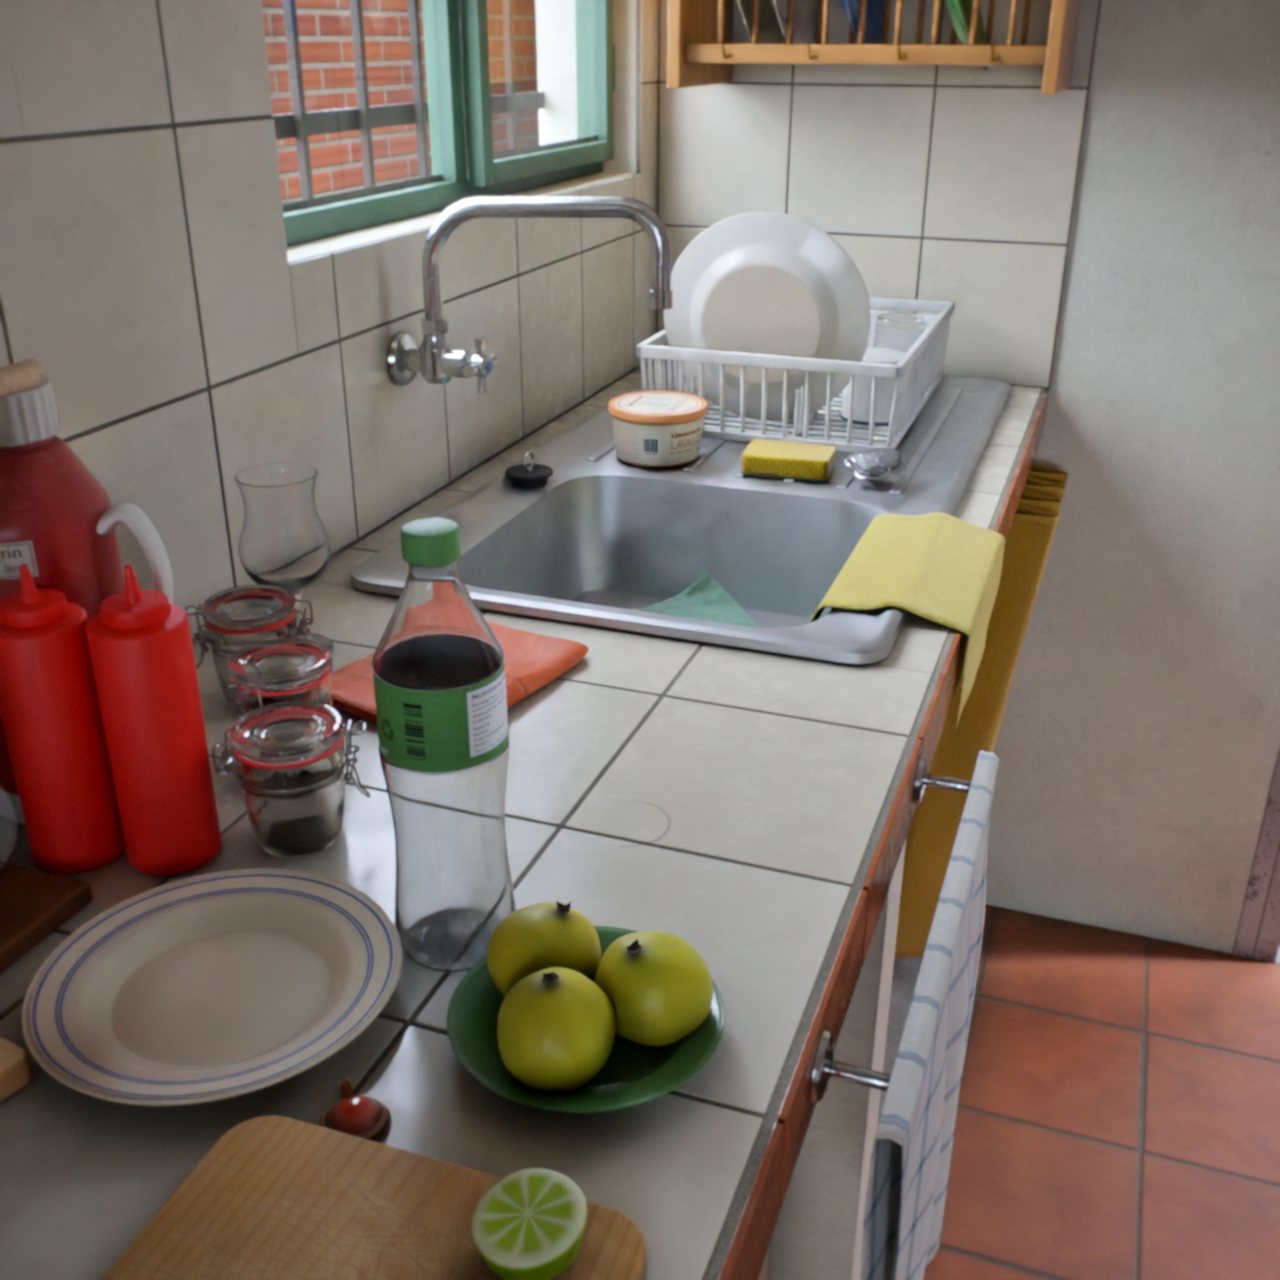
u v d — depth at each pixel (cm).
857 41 165.1
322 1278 52.8
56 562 79.2
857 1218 122.9
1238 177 174.8
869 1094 116.8
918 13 174.7
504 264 156.3
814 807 88.2
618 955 65.4
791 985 71.7
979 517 141.3
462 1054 64.2
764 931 76.0
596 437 167.3
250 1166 58.0
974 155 184.0
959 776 186.4
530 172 167.3
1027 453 166.7
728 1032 68.3
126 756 77.2
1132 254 182.8
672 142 197.4
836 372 154.0
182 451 107.0
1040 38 175.6
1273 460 186.8
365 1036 67.9
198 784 79.7
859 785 90.8
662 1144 61.4
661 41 192.3
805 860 82.5
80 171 92.5
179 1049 66.2
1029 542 171.8
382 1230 54.9
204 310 107.0
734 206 197.9
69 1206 58.1
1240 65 169.9
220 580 114.1
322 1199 56.4
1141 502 195.3
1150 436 191.2
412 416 141.1
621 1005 64.3
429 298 132.3
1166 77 173.2
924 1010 73.5
